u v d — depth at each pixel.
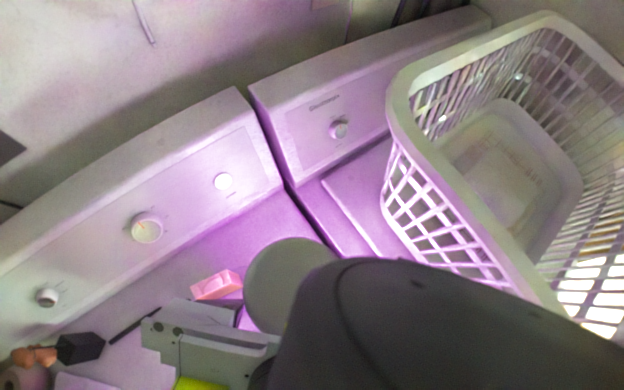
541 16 0.376
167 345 0.142
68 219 0.315
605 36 0.389
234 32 0.424
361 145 0.552
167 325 0.131
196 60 0.425
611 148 0.427
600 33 0.395
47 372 0.350
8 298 0.299
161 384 0.376
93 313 0.409
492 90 0.495
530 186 0.499
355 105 0.482
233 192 0.450
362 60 0.455
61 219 0.312
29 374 0.312
